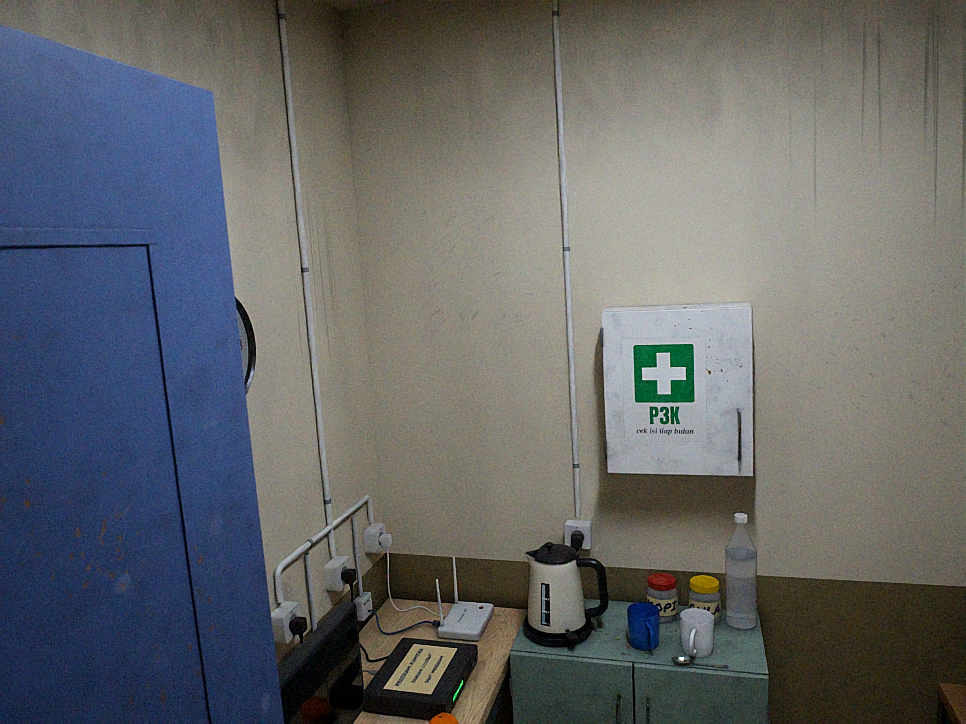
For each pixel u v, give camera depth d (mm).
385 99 2030
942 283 1718
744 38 1754
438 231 2048
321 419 1857
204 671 767
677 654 1778
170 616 721
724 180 1818
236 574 834
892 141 1700
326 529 1873
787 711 1986
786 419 1867
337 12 2014
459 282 2055
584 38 1857
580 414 2017
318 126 1902
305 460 1810
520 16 1893
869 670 1907
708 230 1847
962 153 1664
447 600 2227
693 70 1797
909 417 1784
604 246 1927
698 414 1788
